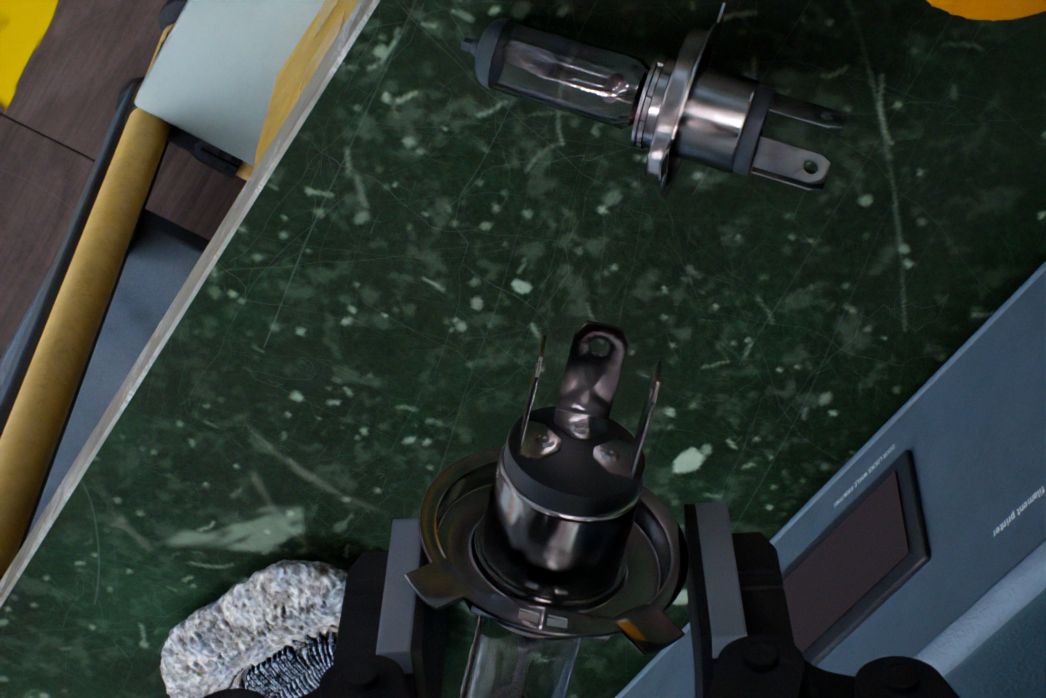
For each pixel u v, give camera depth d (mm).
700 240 486
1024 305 464
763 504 544
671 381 516
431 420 530
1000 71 451
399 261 495
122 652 598
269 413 531
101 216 1117
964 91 455
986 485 443
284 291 503
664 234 486
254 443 538
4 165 1423
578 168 474
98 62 1362
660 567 295
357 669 260
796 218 481
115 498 555
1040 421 435
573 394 284
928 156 467
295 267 498
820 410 520
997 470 442
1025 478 430
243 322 511
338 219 488
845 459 531
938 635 434
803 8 443
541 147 471
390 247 493
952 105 458
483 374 518
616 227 485
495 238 489
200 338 515
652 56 453
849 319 500
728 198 478
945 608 436
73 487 554
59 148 1410
